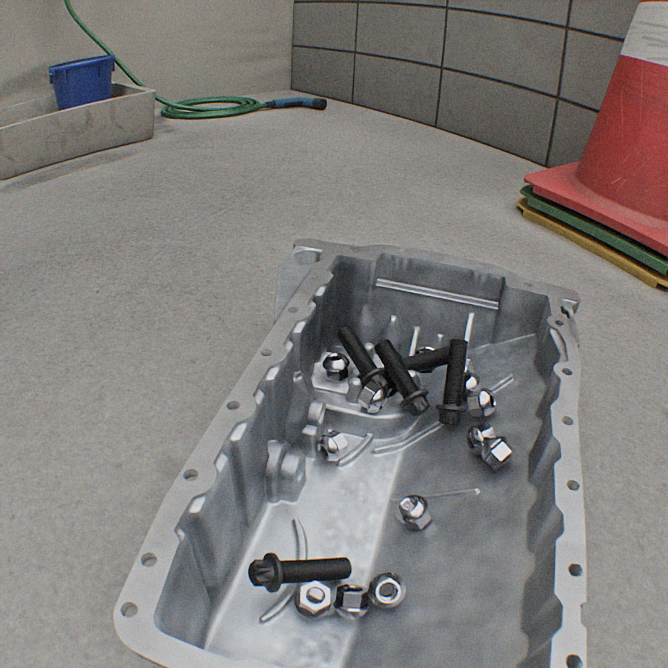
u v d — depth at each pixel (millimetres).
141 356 514
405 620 278
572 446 286
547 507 264
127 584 201
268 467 355
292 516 363
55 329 544
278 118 1474
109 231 768
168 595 210
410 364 439
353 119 1500
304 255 487
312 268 452
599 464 412
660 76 640
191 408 457
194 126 1384
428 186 993
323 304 436
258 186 945
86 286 626
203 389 479
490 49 1201
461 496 346
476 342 490
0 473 366
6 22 1151
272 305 605
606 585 308
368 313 502
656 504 368
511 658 220
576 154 1131
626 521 357
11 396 446
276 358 346
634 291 691
